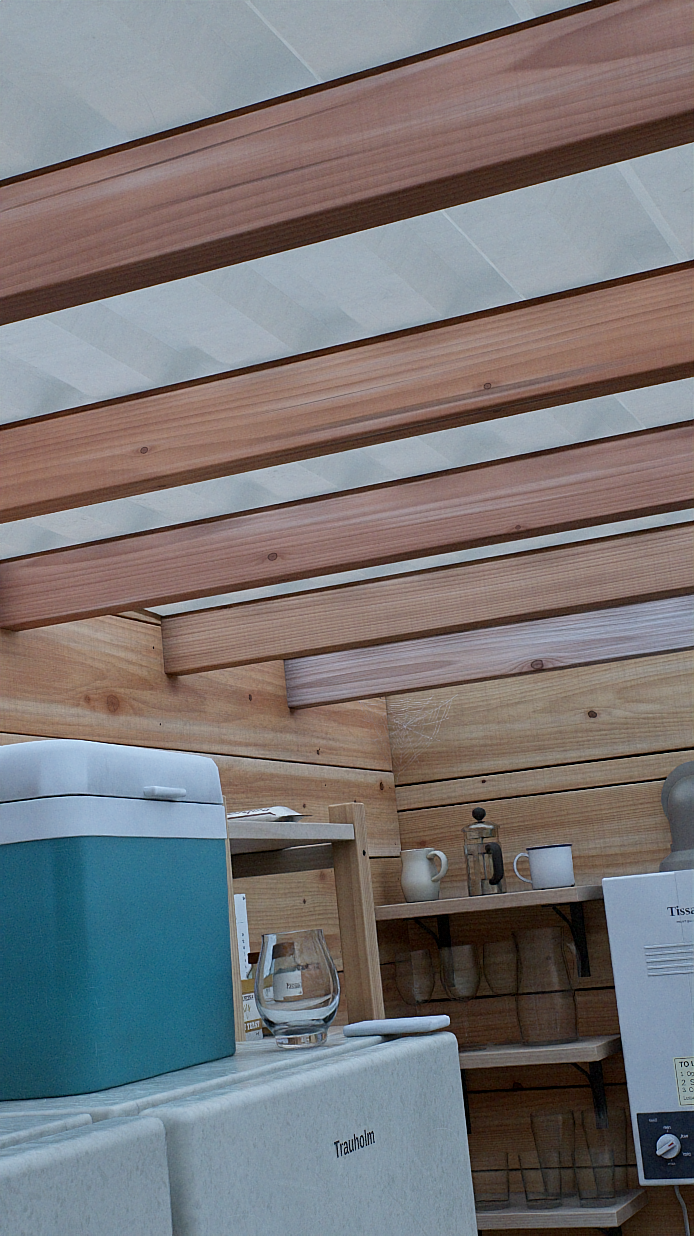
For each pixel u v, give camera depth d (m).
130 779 1.578
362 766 3.387
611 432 2.090
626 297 1.546
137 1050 1.524
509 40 1.131
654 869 3.295
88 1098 1.403
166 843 1.630
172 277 1.259
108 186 1.245
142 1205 1.211
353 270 1.501
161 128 1.236
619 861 3.324
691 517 2.490
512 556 2.504
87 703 2.488
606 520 2.017
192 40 1.161
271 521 2.165
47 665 2.407
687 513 2.467
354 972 2.367
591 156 1.125
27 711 2.343
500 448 2.126
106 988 1.484
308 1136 1.464
